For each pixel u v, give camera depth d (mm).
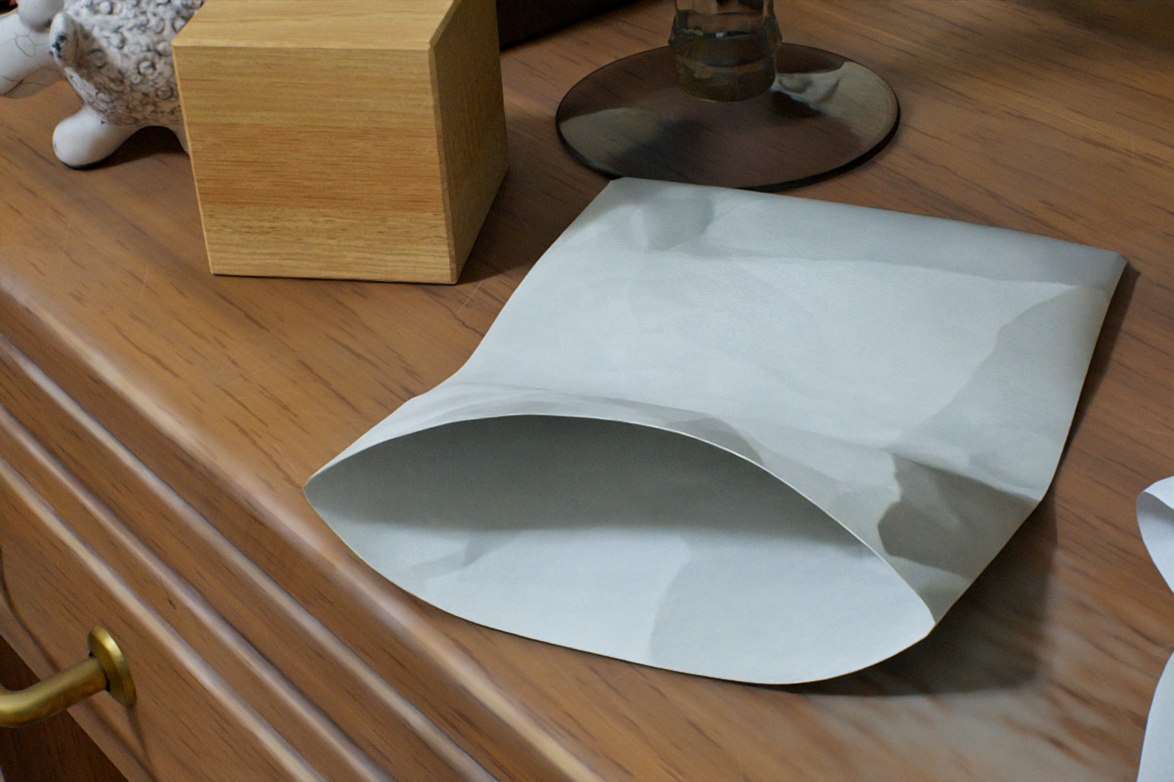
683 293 425
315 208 446
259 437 404
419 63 422
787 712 329
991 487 370
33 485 530
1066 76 534
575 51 562
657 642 344
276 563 390
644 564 362
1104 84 529
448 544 366
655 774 318
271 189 445
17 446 528
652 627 347
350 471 369
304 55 425
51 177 510
